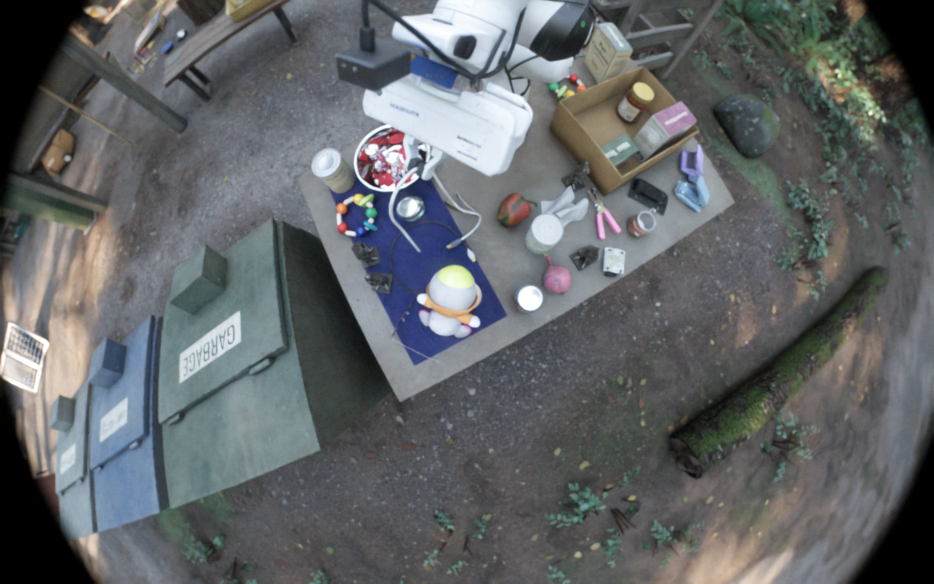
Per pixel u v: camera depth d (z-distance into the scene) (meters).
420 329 0.801
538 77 0.535
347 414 0.713
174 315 0.793
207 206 1.850
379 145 0.829
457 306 0.661
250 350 0.651
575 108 0.821
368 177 0.819
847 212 1.835
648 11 1.146
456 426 1.684
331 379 0.735
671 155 0.859
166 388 0.660
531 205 0.838
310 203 0.844
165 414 0.618
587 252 0.754
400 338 0.799
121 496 0.533
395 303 0.809
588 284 0.813
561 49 0.310
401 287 0.813
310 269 0.949
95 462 0.586
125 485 0.551
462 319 0.721
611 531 1.505
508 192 0.843
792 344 1.709
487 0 0.222
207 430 0.597
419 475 1.649
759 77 1.872
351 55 0.184
